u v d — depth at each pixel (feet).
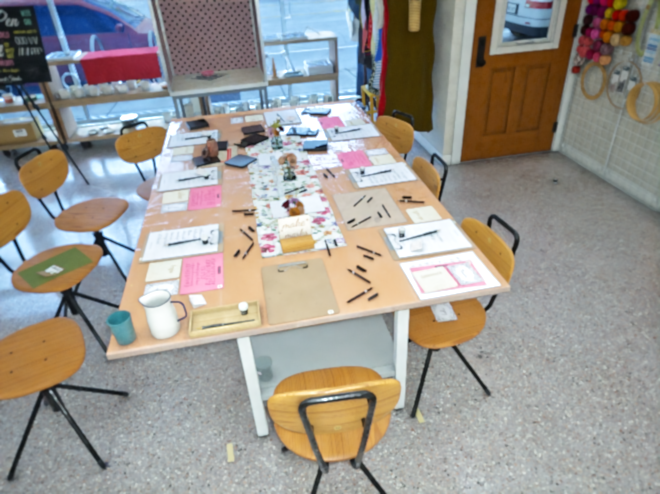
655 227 11.061
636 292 9.184
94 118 18.402
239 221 7.229
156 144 11.203
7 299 10.009
